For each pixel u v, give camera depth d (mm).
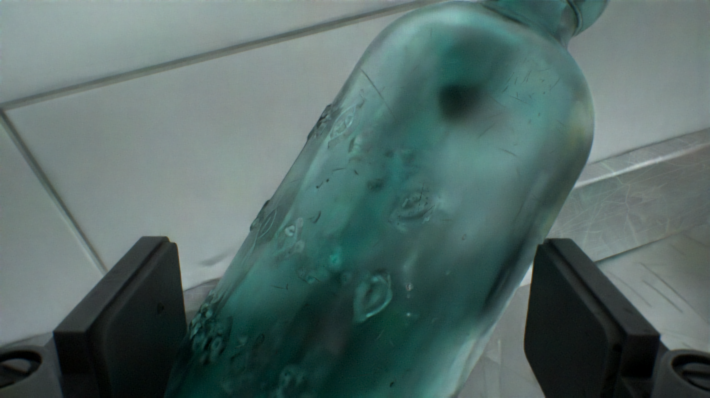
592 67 271
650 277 343
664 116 311
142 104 213
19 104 199
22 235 233
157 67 205
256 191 256
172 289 118
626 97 292
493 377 305
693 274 341
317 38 217
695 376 79
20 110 200
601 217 326
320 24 214
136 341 98
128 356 95
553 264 109
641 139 317
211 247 269
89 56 195
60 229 237
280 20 208
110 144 219
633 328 84
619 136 310
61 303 263
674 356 81
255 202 260
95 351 86
